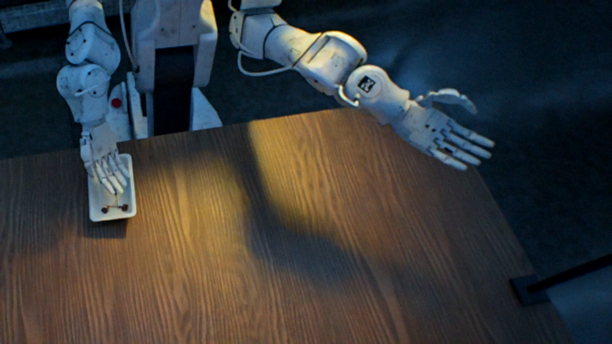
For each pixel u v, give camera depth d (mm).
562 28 2478
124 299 1084
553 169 2105
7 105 2337
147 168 1238
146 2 1143
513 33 2470
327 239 1137
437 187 1193
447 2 2582
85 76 992
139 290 1092
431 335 1032
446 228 1143
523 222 1995
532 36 2458
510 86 2316
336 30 2509
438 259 1108
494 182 2082
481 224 1145
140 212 1181
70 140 2235
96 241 1149
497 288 1075
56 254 1137
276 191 1198
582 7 2543
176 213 1178
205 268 1112
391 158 1234
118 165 1137
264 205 1182
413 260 1109
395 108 902
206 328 1050
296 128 1283
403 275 1093
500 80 2334
